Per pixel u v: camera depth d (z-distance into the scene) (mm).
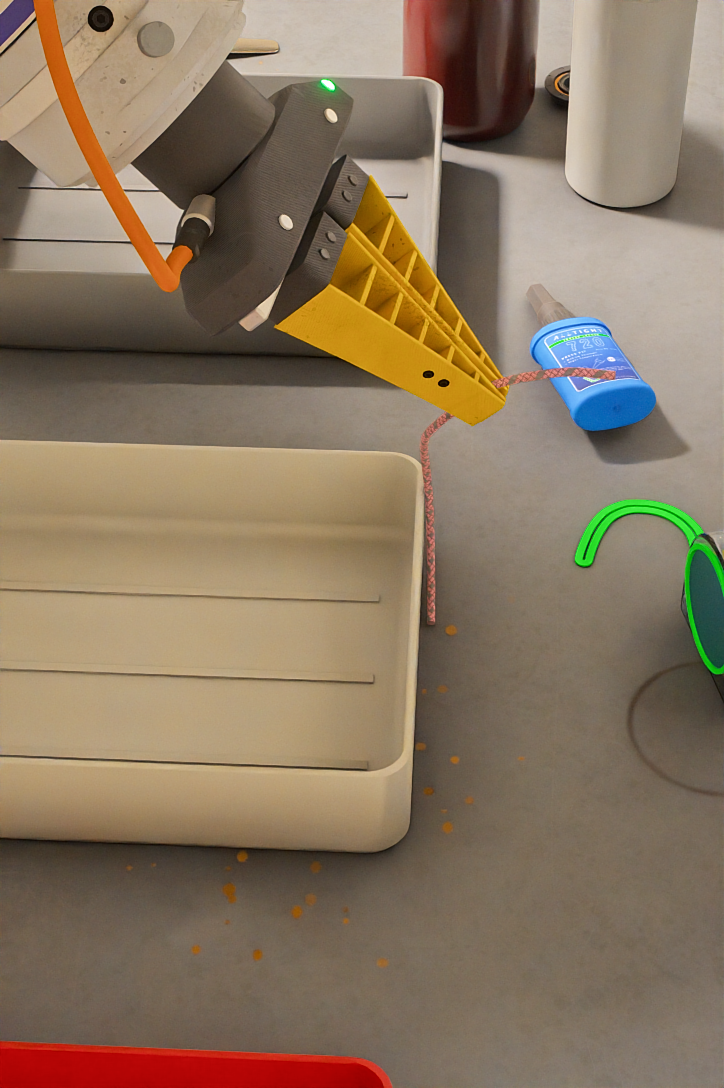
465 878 793
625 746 839
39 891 790
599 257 1069
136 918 781
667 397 991
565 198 1106
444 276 1058
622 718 849
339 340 761
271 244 713
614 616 890
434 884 791
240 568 907
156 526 923
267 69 1197
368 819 783
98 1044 743
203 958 768
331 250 748
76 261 1064
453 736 843
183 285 729
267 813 784
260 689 858
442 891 789
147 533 922
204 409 986
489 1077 732
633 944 772
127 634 880
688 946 771
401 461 892
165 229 1083
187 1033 746
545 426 977
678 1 1019
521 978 761
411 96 1107
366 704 852
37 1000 756
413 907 784
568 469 955
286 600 893
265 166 731
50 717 847
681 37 1036
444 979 761
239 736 840
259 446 968
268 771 769
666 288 1050
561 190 1111
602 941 773
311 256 737
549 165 1127
